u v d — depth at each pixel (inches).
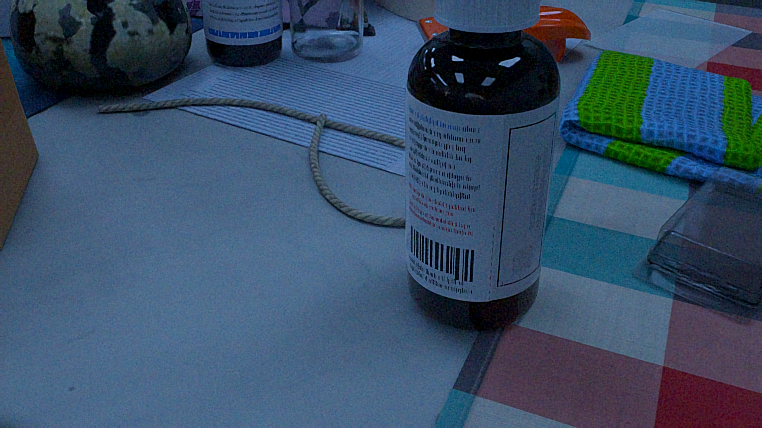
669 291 15.51
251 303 14.94
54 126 21.30
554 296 15.28
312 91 23.74
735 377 13.45
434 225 13.22
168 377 13.19
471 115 11.85
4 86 17.85
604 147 20.17
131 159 19.79
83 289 15.18
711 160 19.59
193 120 21.85
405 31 28.74
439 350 13.93
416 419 12.52
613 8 31.96
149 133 21.08
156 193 18.38
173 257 16.18
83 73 21.94
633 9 31.72
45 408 12.52
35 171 19.14
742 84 23.08
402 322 14.57
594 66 24.04
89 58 21.71
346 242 16.81
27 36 21.80
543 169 12.84
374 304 15.01
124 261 16.01
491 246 13.09
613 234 17.24
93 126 21.36
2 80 17.76
